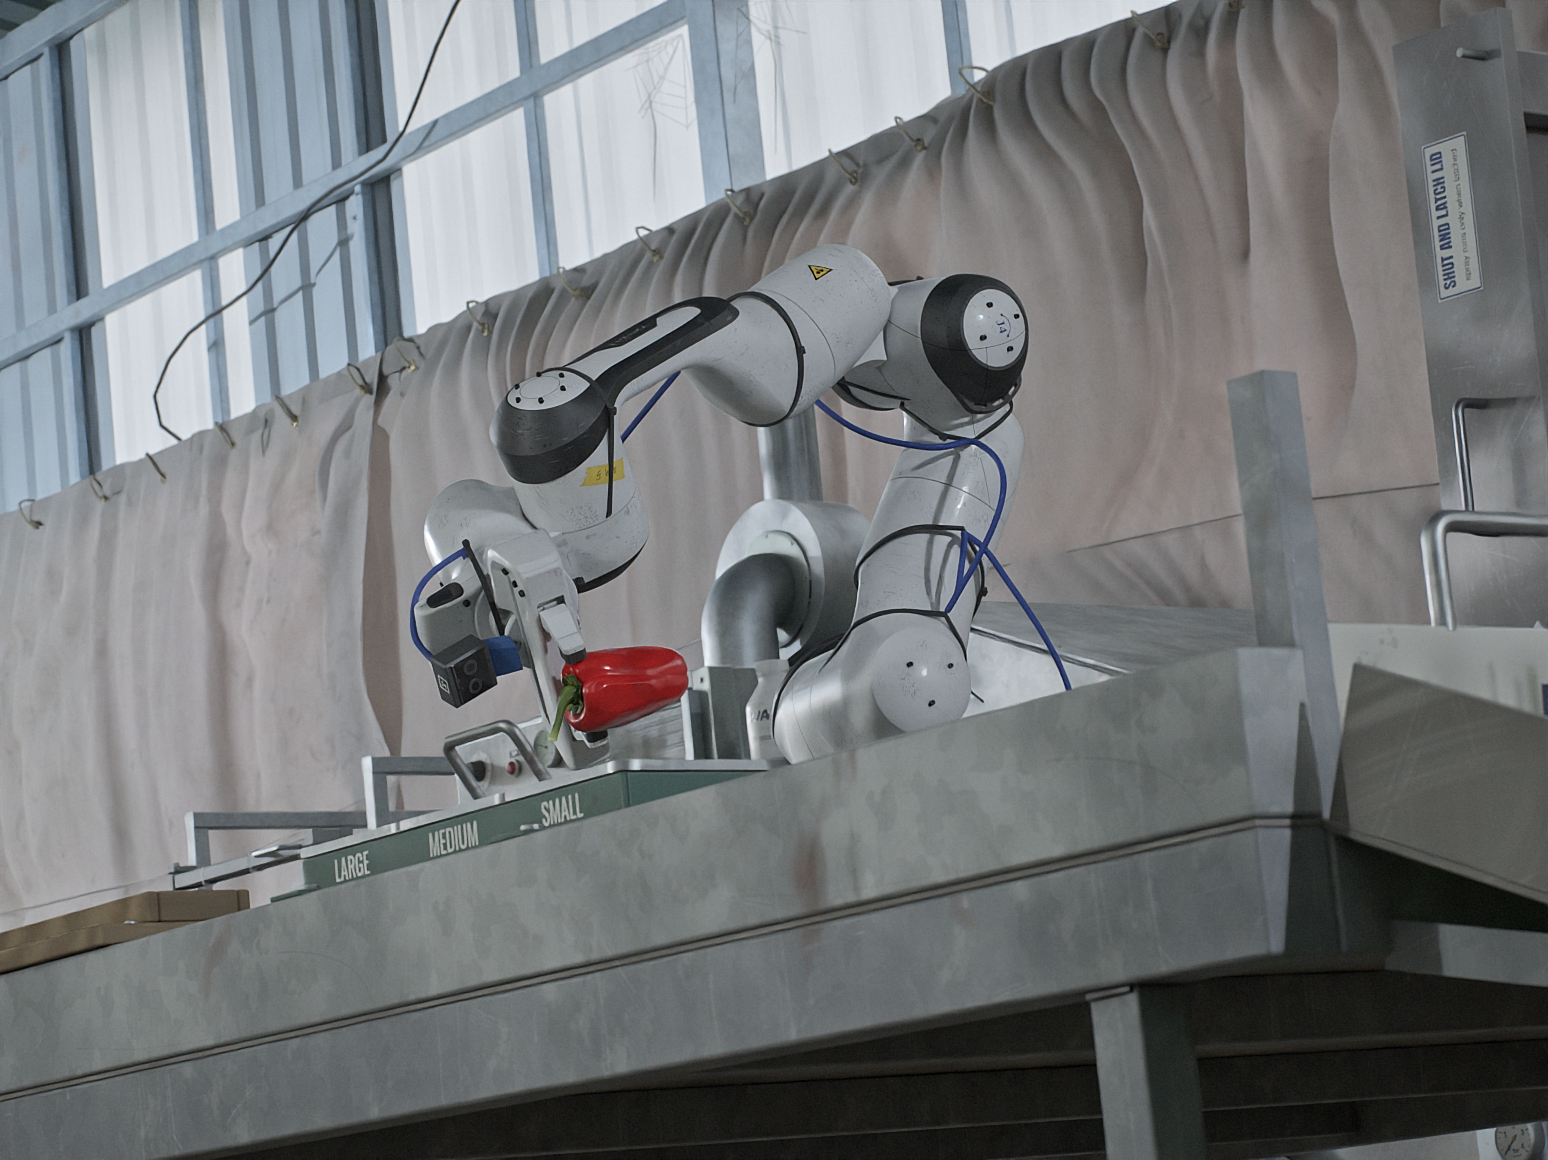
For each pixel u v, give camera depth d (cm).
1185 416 787.1
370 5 1058.1
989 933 182.2
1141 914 174.7
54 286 1182.5
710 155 926.5
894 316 374.6
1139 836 175.0
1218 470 788.1
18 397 1194.0
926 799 185.7
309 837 710.5
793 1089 312.6
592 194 978.1
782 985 193.3
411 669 1003.3
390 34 1047.2
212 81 1116.4
